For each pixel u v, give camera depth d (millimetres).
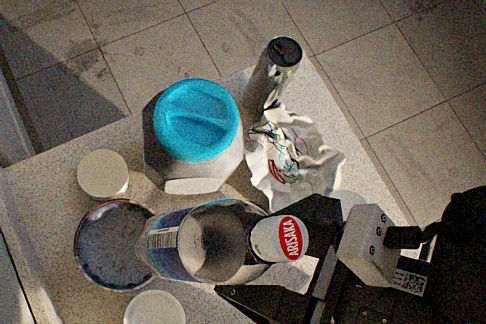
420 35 1829
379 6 1865
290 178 722
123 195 723
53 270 692
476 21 1849
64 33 1829
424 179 1669
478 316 219
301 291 665
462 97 1757
